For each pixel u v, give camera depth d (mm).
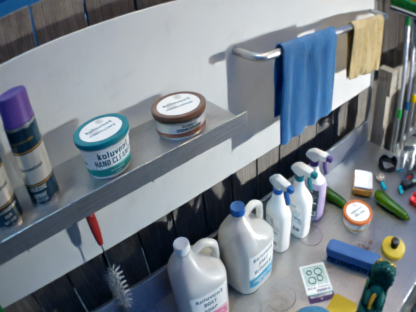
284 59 852
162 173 651
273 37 969
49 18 710
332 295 996
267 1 902
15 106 487
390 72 1505
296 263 1128
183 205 1228
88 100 690
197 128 719
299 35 1040
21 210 565
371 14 1302
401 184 1339
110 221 840
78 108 682
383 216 1232
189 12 765
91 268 1061
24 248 512
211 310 926
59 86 637
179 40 778
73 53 631
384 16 1170
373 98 1969
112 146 597
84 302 1091
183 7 750
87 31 632
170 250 1273
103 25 649
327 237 1200
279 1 931
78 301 1074
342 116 1757
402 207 1249
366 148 1617
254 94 1005
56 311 724
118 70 710
